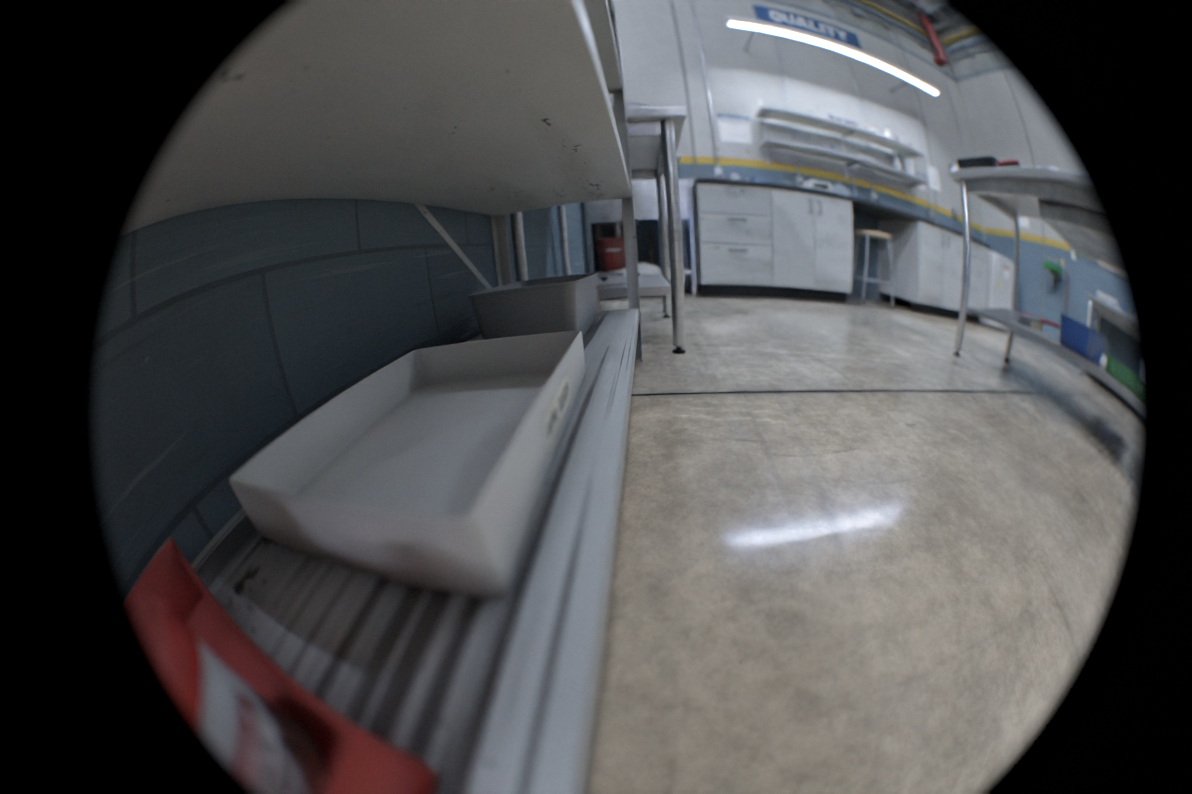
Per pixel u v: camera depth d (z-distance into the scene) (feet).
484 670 0.393
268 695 0.206
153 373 0.290
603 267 8.573
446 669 0.385
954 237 5.856
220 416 0.623
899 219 6.818
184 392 0.446
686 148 7.919
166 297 0.299
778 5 4.405
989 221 6.207
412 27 0.245
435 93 0.550
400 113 0.585
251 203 0.580
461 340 2.532
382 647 0.397
